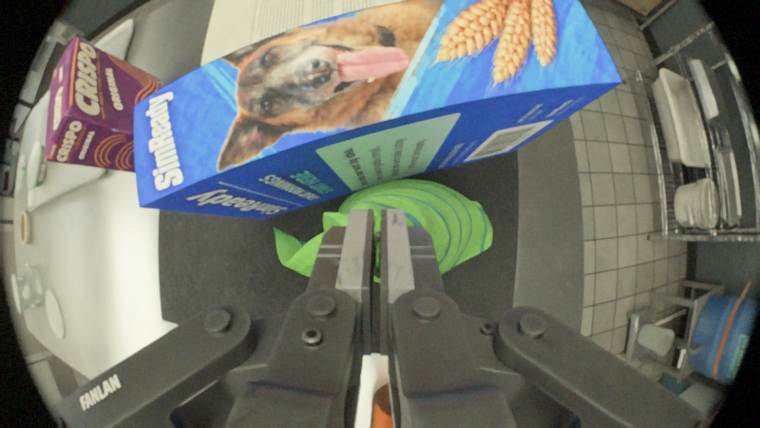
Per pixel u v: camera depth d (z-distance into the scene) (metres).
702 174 1.031
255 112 0.147
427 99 0.146
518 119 0.202
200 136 0.147
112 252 0.364
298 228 0.357
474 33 0.146
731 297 0.627
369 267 0.066
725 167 0.678
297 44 0.147
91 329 0.361
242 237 0.357
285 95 0.147
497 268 0.352
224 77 0.148
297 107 0.146
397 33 0.147
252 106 0.147
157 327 0.360
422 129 0.177
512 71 0.145
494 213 0.354
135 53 0.373
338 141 0.158
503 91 0.145
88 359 0.360
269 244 0.357
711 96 0.634
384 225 0.082
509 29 0.146
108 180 0.367
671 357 1.191
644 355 1.103
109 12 1.143
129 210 0.365
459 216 0.233
